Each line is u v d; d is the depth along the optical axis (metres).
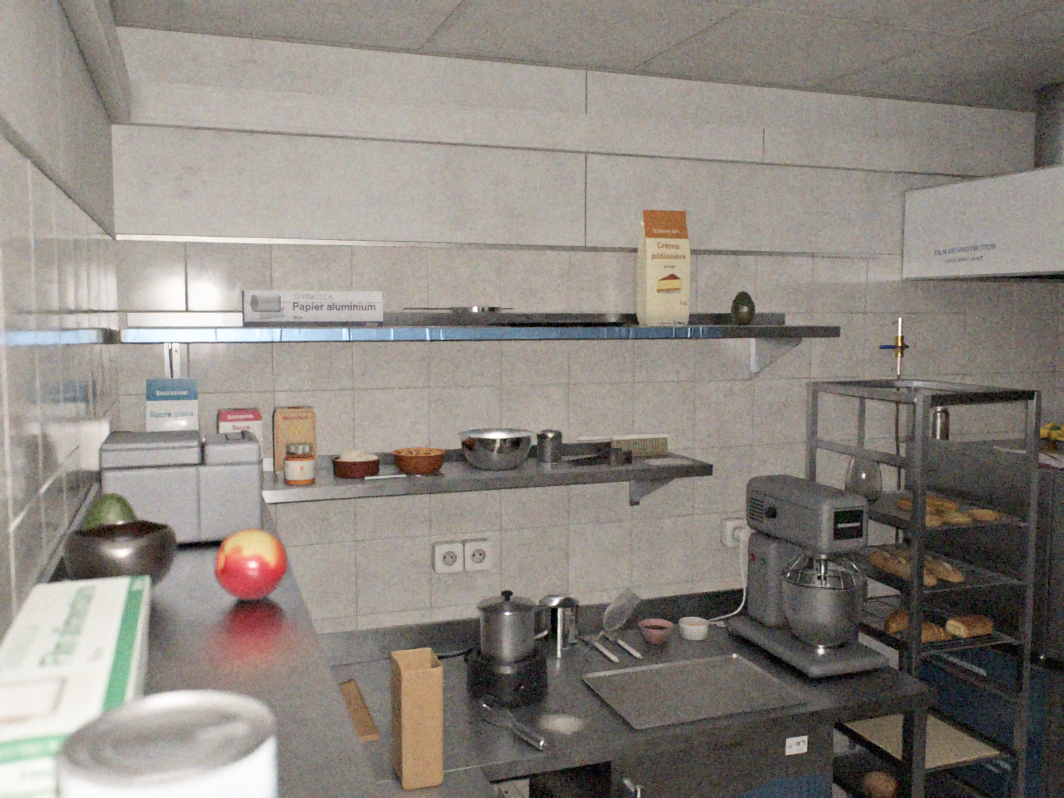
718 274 2.871
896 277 3.093
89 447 1.479
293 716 0.784
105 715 0.507
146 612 0.811
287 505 2.492
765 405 2.962
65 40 1.434
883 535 3.153
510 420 2.682
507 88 2.608
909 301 3.118
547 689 2.372
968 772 2.912
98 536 1.142
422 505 2.615
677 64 2.626
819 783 2.347
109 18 1.668
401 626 2.584
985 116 3.165
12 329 0.945
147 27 2.282
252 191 2.404
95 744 0.479
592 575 2.805
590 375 2.755
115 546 1.055
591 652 2.630
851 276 3.033
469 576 2.676
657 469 2.536
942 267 2.926
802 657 2.471
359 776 0.683
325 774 0.686
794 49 2.474
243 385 2.432
